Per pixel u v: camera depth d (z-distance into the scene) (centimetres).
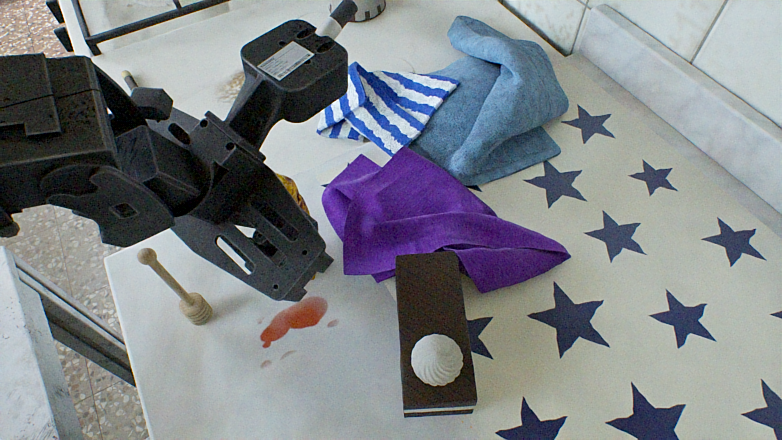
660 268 44.2
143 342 41.8
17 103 17.4
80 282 144.6
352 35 67.5
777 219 46.9
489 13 69.5
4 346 49.1
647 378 38.9
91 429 121.6
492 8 70.1
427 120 52.4
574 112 55.4
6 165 16.8
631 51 54.2
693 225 46.7
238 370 40.2
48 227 155.9
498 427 37.1
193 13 72.5
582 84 57.9
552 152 51.6
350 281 44.5
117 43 68.9
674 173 50.2
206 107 60.4
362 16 68.2
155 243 47.3
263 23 69.6
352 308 43.0
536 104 50.6
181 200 25.2
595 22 56.9
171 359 40.9
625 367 39.4
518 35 66.6
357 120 54.4
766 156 45.9
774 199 47.0
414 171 49.4
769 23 42.9
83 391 126.8
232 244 30.0
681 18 49.9
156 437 37.5
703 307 42.1
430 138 52.0
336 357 40.6
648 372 39.1
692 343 40.3
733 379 38.7
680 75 50.1
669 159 51.2
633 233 46.4
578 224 47.1
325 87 27.0
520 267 42.1
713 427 36.8
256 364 40.4
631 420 37.2
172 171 23.6
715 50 48.2
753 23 44.1
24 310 51.9
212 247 28.6
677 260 44.6
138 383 39.9
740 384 38.4
